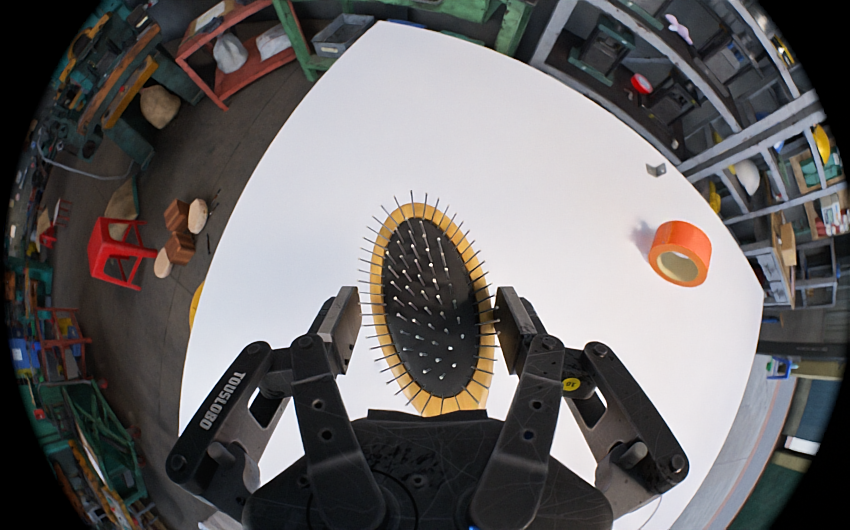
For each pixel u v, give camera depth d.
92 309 0.993
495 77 0.462
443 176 0.436
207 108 1.193
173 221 0.995
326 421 0.051
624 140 0.468
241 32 1.272
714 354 0.438
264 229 0.414
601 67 0.705
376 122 0.440
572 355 0.082
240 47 0.977
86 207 1.052
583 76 0.757
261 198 0.419
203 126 1.180
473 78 0.459
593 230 0.441
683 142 0.771
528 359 0.075
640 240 0.446
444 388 0.115
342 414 0.053
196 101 1.178
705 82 0.359
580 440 0.406
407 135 0.440
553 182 0.445
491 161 0.442
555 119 0.459
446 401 0.115
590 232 0.441
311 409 0.053
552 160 0.449
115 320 1.022
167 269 1.031
